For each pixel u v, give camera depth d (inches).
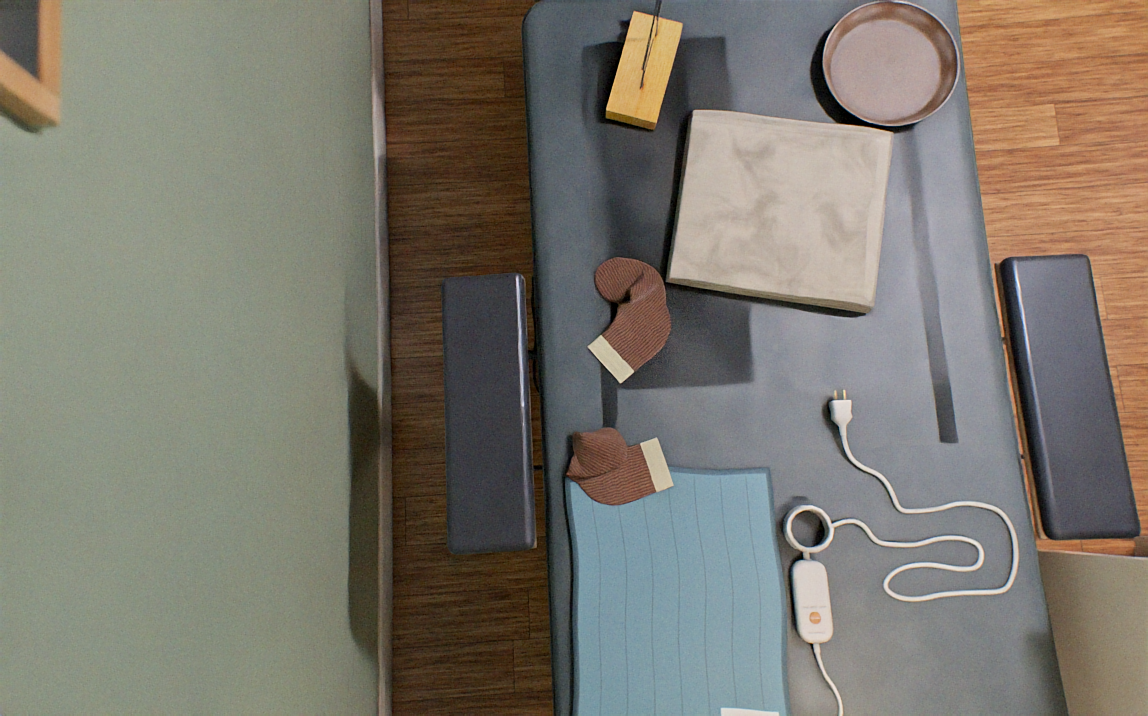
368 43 81.81
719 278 54.67
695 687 51.36
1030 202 82.65
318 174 62.28
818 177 55.80
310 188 60.12
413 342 80.17
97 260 33.12
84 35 33.55
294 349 54.62
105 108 34.51
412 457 78.23
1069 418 54.85
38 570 28.96
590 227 56.76
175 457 38.28
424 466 78.08
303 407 55.78
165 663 36.90
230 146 46.49
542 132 58.09
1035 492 55.13
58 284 30.67
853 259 54.50
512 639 75.37
